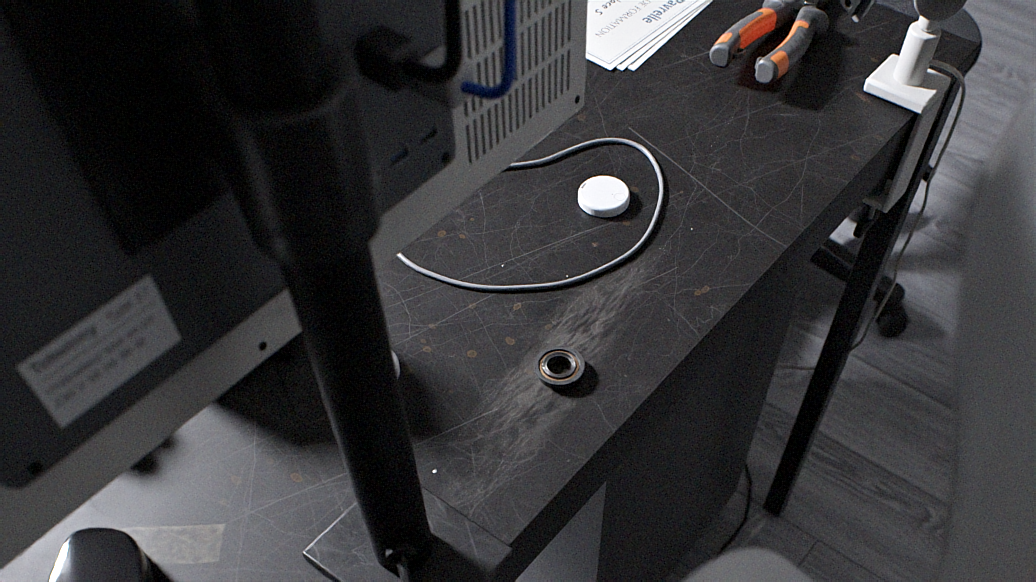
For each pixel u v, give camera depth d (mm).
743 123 741
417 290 637
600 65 776
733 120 743
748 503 1444
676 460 1029
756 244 669
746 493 1461
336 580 513
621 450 619
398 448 425
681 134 732
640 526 1059
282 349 595
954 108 1987
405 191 435
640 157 716
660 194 689
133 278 337
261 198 290
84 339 334
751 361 1061
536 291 639
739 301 643
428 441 571
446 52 338
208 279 367
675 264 656
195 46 295
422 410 584
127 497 545
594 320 627
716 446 1151
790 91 764
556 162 710
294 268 325
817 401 1203
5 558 385
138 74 291
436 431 576
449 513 535
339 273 327
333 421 406
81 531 510
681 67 778
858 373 1595
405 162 424
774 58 736
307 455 564
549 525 583
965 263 212
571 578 1073
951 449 1516
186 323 370
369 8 358
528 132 525
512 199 688
